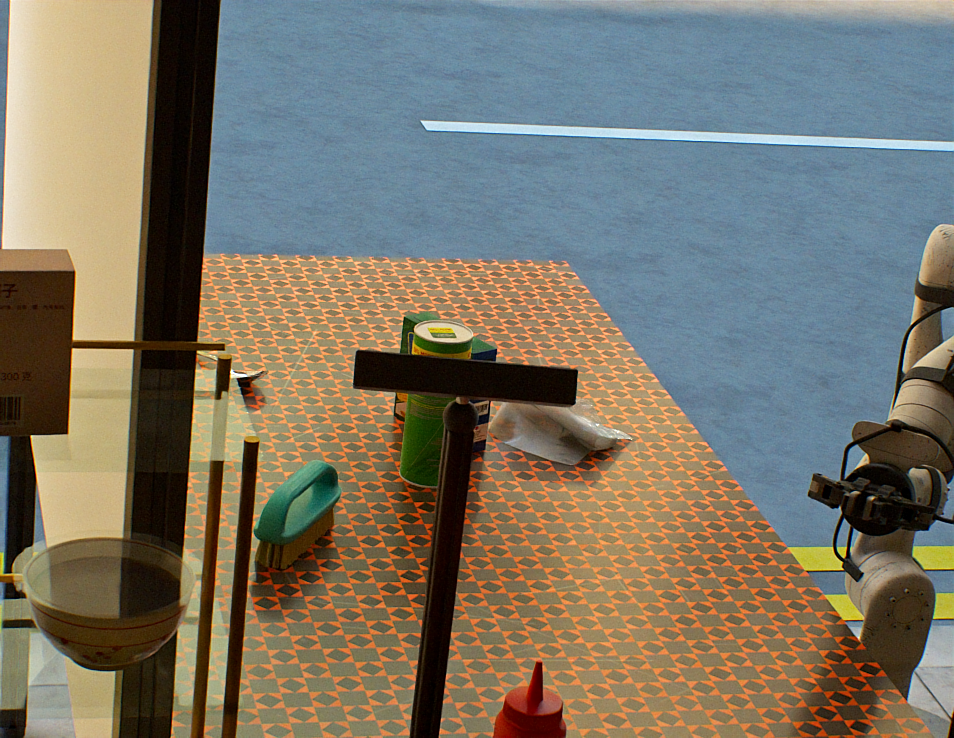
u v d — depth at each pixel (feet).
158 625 4.936
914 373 8.576
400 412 9.133
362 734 6.928
